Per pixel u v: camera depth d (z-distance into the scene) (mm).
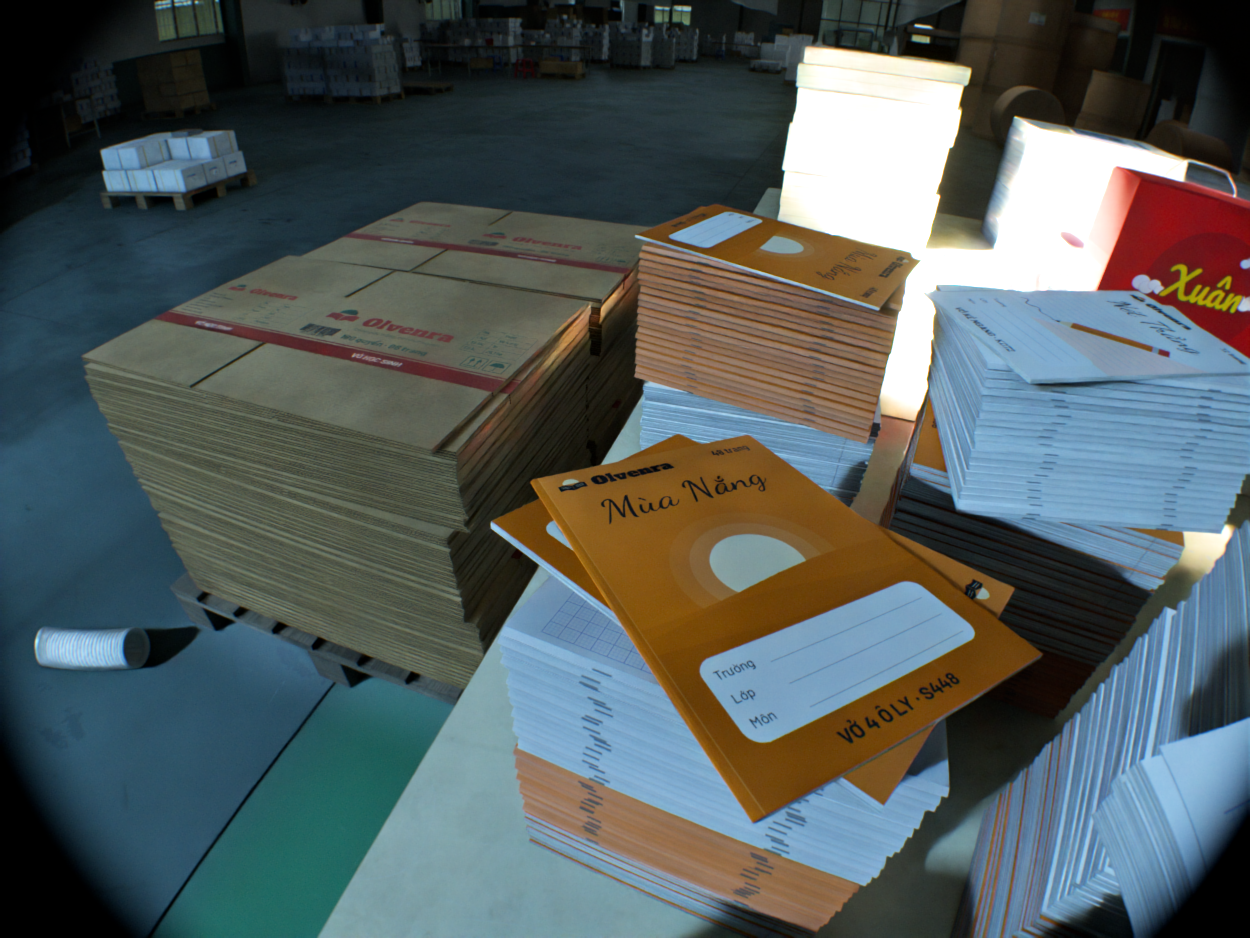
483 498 1034
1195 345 459
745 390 599
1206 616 309
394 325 1228
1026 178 1806
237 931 986
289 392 1009
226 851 1105
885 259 596
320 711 1382
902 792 278
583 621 350
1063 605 546
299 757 1287
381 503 1026
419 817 527
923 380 1236
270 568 1272
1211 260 872
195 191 4825
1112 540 493
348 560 1141
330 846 1142
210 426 1044
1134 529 481
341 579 1204
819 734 234
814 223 2059
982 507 493
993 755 594
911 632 284
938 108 1741
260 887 1060
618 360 1735
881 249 621
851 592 307
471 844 512
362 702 1411
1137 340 464
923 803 279
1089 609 539
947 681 258
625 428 1045
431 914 463
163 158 4943
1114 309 518
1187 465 442
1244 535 296
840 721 239
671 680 254
